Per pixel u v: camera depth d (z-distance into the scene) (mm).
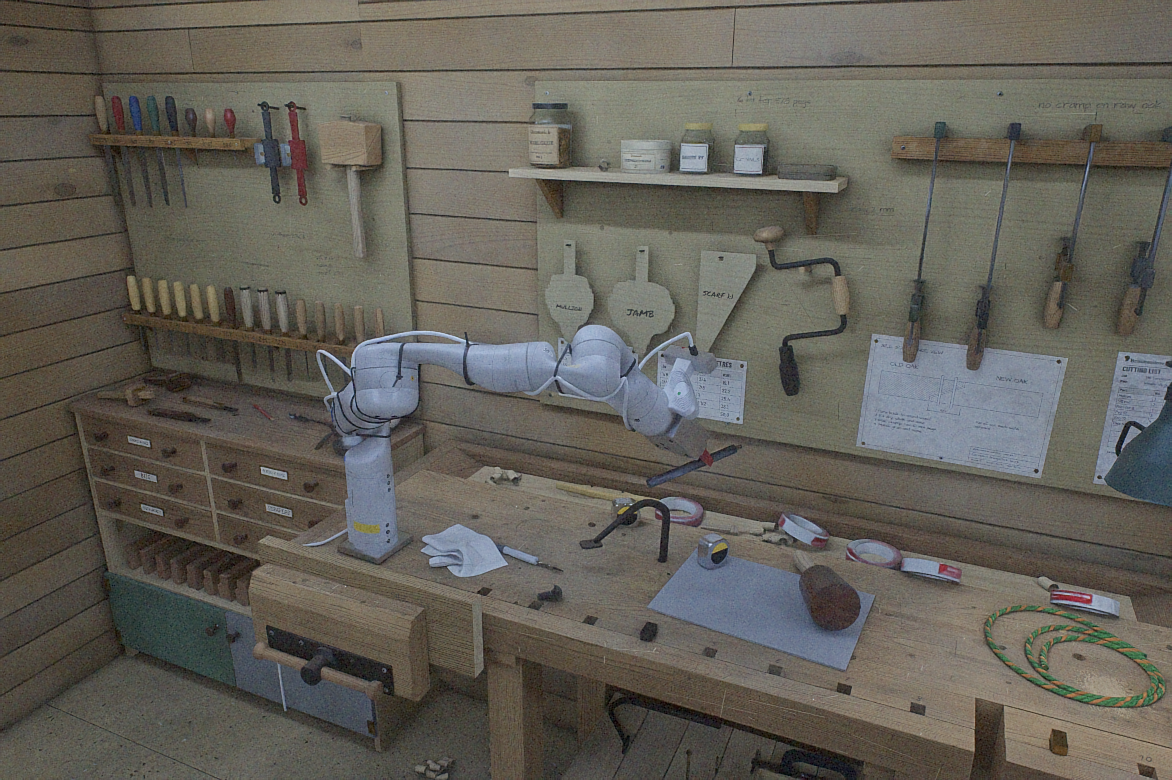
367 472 1597
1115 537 1646
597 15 1755
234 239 2349
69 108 2323
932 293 1630
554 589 1505
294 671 2352
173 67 2276
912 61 1541
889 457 1764
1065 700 1274
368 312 2229
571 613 1482
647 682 1377
